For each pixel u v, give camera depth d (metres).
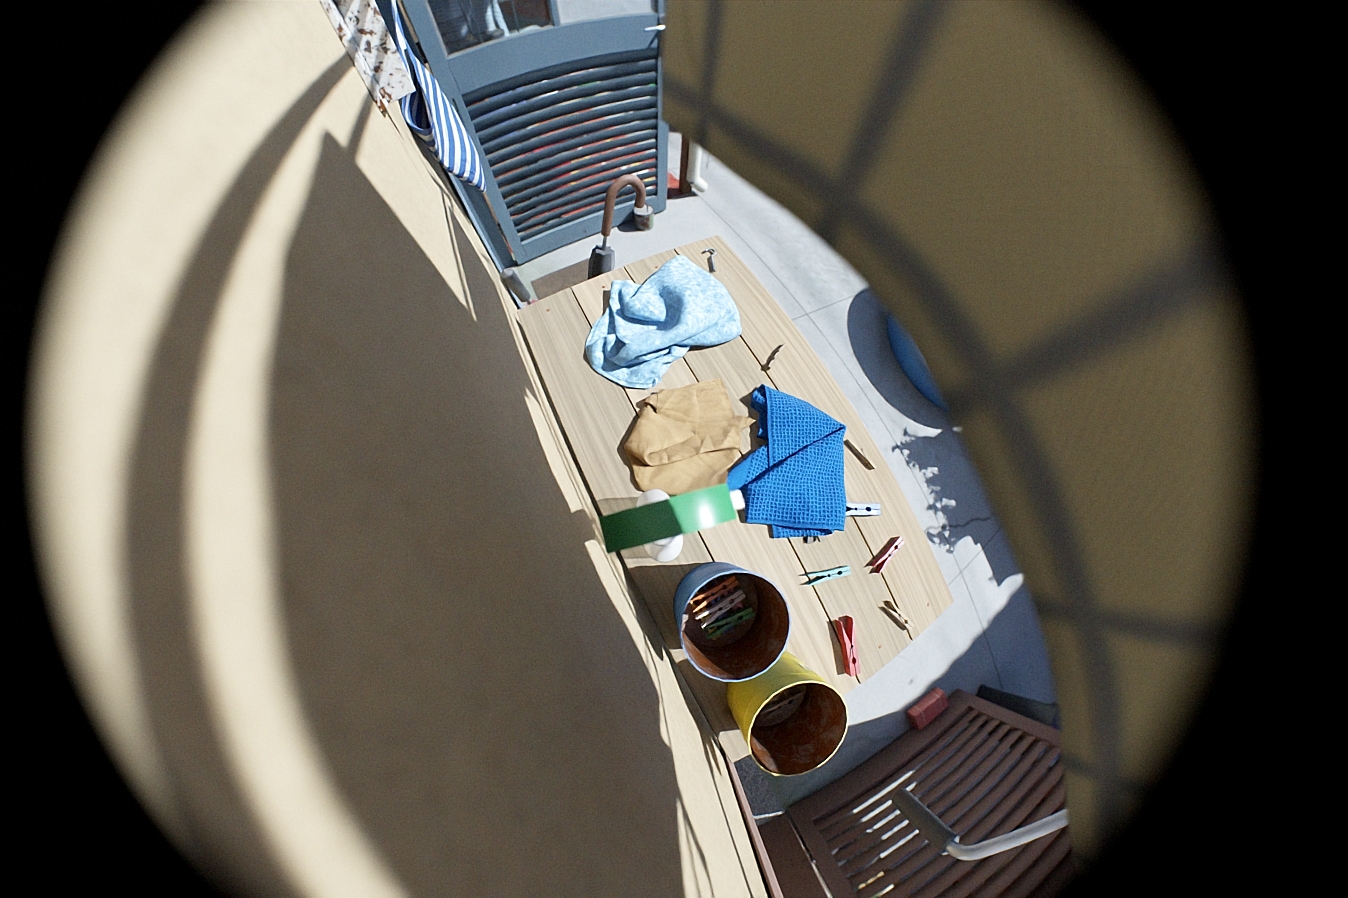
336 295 0.080
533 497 0.216
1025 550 0.054
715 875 0.109
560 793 0.072
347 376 0.077
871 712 0.980
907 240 0.060
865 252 0.074
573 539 0.269
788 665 0.347
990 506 1.204
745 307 0.576
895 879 0.387
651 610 0.433
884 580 0.434
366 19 0.097
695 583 0.358
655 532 0.210
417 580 0.074
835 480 0.455
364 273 0.101
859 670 0.378
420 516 0.089
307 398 0.059
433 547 0.088
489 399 0.215
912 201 0.053
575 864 0.053
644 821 0.098
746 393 0.525
